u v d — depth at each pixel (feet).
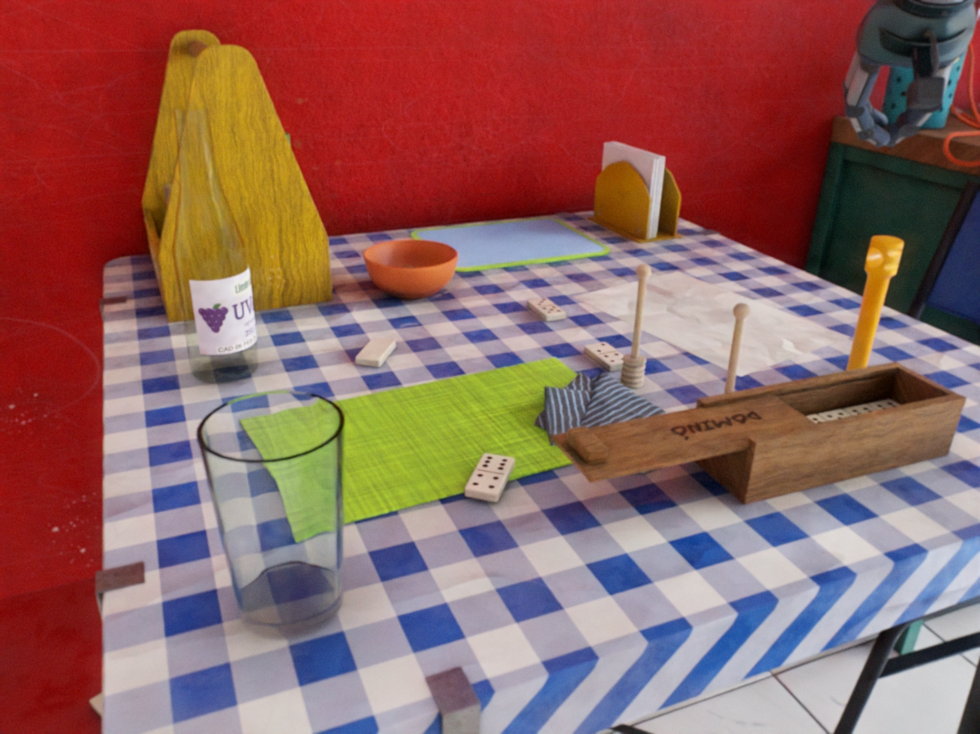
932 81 1.802
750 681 4.477
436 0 3.443
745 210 4.549
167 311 2.673
